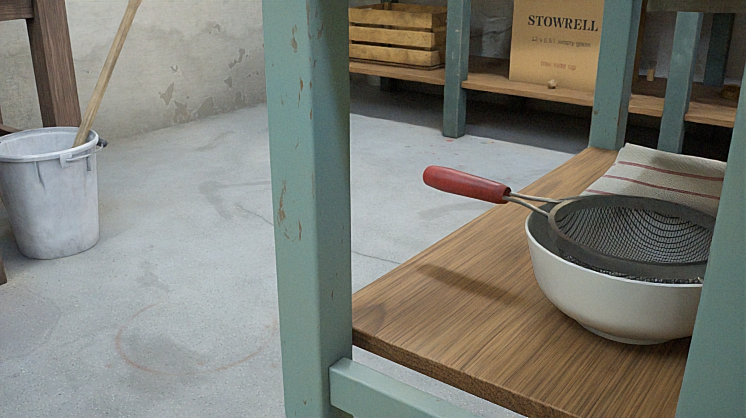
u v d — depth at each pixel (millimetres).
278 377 1109
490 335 482
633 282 414
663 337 439
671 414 399
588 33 2167
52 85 1607
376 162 2172
